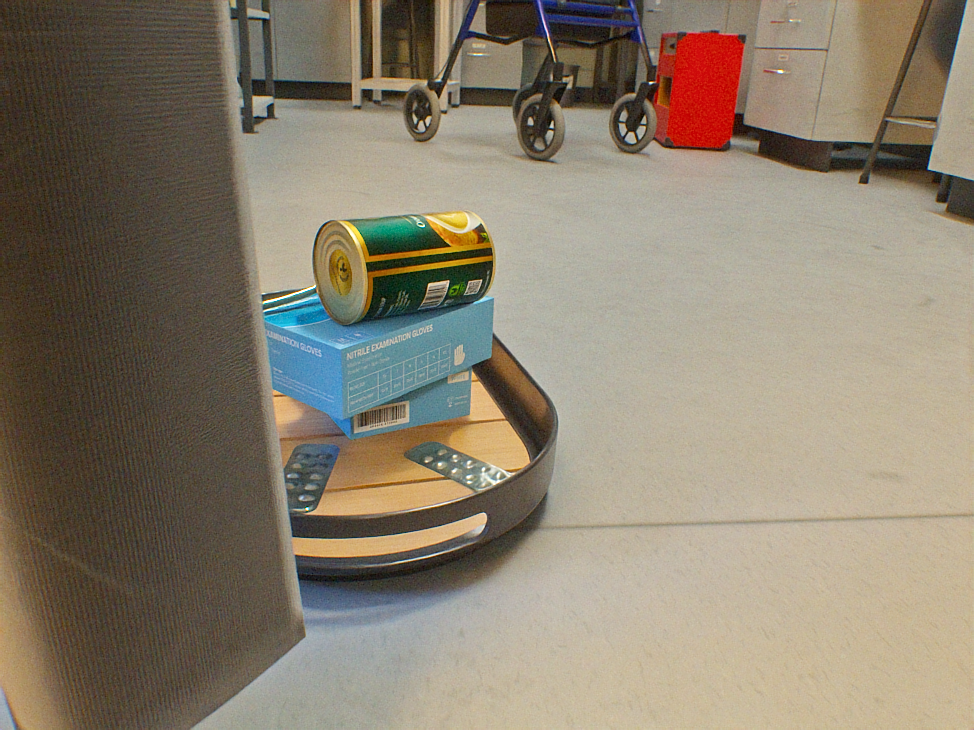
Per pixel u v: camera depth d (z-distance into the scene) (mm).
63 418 220
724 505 644
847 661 482
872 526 624
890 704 450
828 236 1644
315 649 473
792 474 697
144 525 249
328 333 598
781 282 1290
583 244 1477
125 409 235
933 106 2527
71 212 209
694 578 553
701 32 3093
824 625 512
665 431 765
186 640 274
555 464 696
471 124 3556
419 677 456
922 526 627
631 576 552
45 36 193
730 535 604
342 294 612
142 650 260
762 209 1900
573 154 2715
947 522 634
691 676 465
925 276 1370
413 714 430
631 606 522
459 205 1778
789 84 2626
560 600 525
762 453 731
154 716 270
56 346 214
